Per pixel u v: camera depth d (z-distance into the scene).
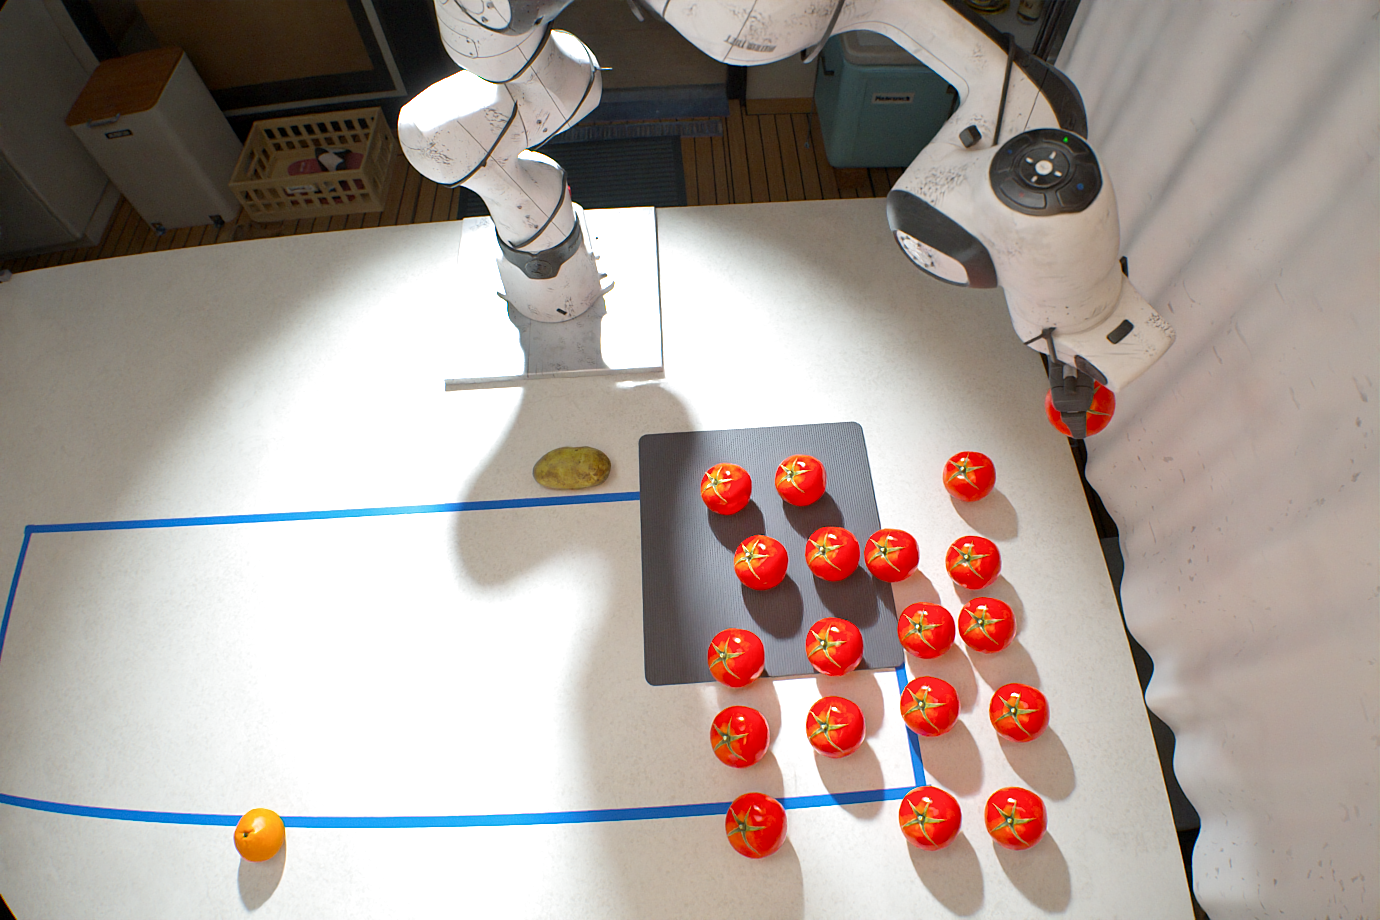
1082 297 0.511
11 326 1.129
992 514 0.984
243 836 0.746
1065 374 0.607
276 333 1.115
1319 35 0.550
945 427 1.045
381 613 0.916
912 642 0.859
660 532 0.965
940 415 1.054
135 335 1.116
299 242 1.202
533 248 0.981
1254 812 0.709
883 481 1.006
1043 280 0.492
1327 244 0.575
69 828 0.777
